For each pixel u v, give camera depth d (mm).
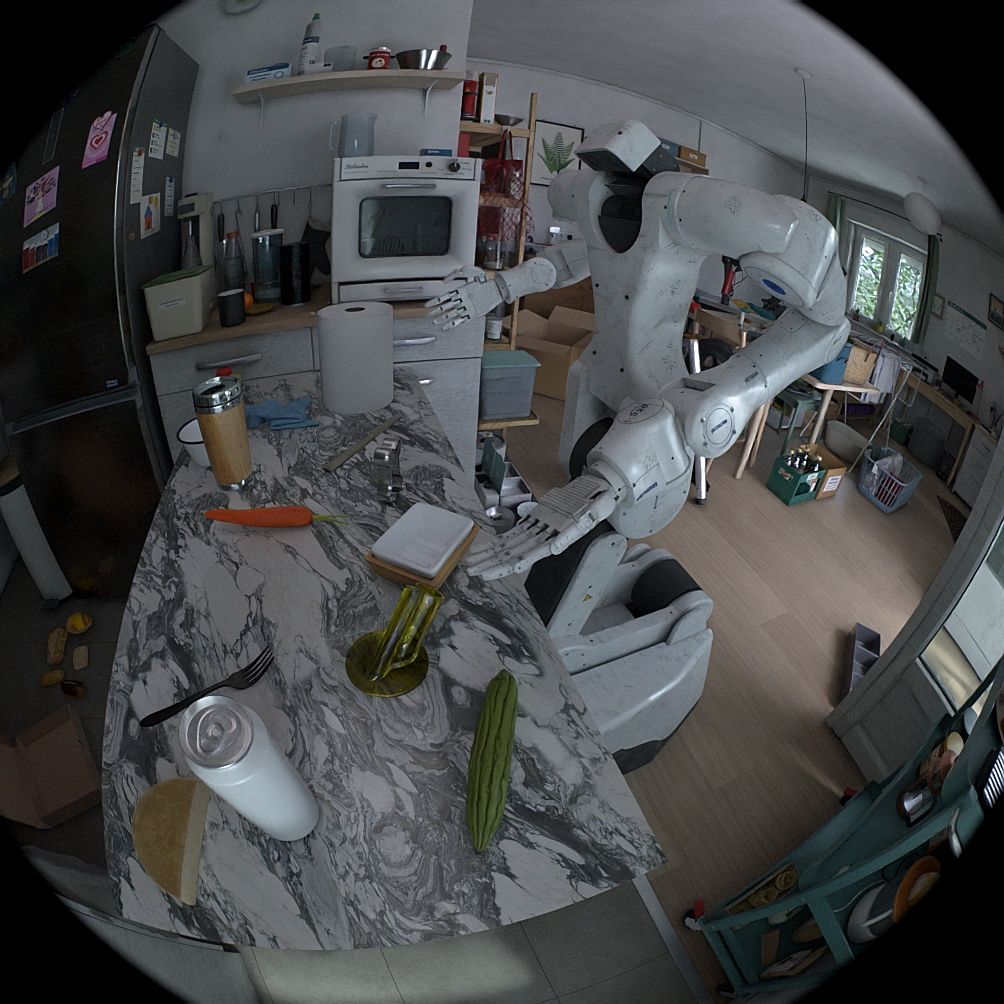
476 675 480
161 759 333
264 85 903
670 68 2081
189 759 217
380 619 532
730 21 983
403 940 241
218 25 691
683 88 2469
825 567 1841
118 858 215
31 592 1267
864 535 2073
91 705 994
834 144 2215
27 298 669
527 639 525
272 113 1122
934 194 1660
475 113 1538
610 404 702
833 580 1767
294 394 1024
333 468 771
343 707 431
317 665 469
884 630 1495
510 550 500
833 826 755
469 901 280
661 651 1006
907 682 863
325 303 1316
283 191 1344
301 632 502
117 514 1166
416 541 614
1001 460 546
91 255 729
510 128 1541
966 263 2071
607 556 827
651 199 459
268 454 805
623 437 516
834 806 902
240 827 301
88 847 577
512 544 515
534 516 535
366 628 519
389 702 443
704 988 491
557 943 696
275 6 739
